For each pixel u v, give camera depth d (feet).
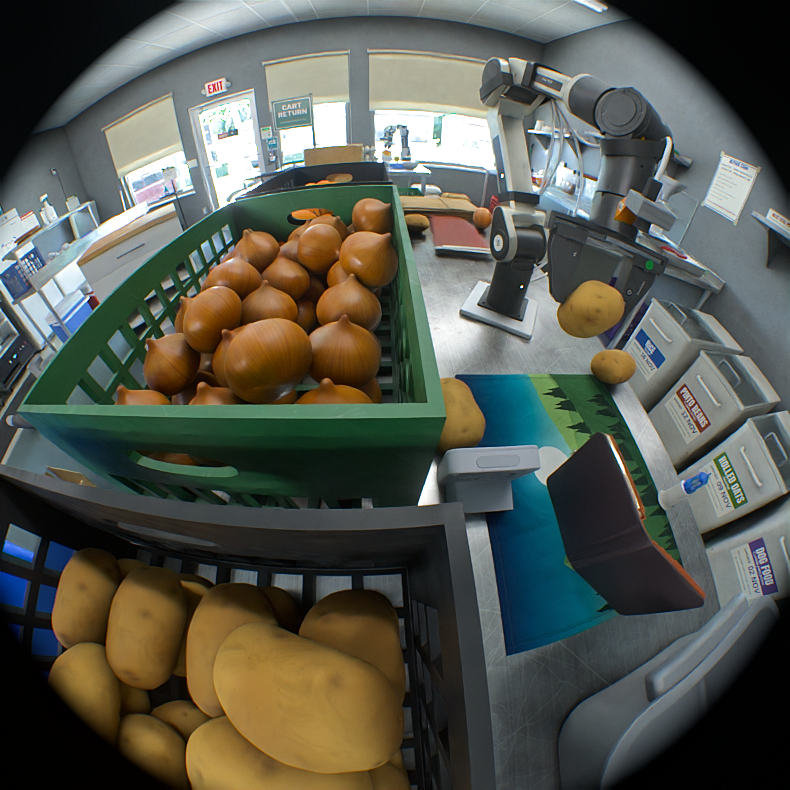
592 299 0.712
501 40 5.368
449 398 0.943
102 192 8.037
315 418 0.349
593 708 0.353
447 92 7.559
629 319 4.073
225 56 5.187
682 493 0.718
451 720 0.186
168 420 0.350
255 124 8.226
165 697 0.392
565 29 3.543
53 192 5.500
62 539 0.401
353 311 0.903
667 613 0.541
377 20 4.974
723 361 2.195
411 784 0.303
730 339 2.891
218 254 1.317
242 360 0.552
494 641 0.601
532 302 1.640
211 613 0.372
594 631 0.572
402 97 7.791
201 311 0.707
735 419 2.077
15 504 0.276
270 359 0.570
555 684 0.486
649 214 0.444
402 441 0.401
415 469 0.483
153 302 5.556
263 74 6.303
